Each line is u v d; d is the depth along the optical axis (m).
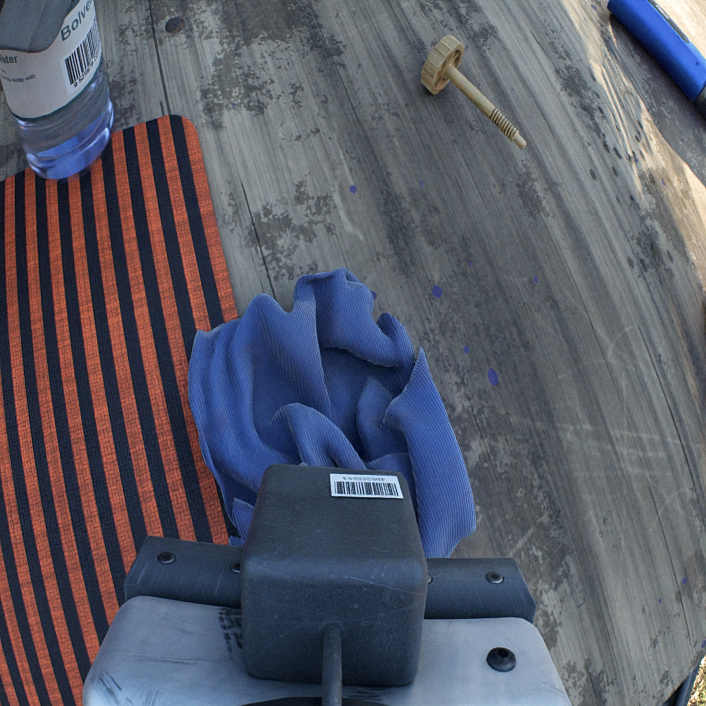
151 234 0.299
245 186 0.320
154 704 0.081
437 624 0.107
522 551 0.285
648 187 0.384
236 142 0.328
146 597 0.106
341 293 0.283
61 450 0.257
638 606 0.286
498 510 0.290
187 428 0.272
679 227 0.379
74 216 0.294
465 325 0.318
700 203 0.395
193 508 0.262
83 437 0.261
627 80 0.420
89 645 0.232
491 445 0.300
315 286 0.289
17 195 0.291
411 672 0.090
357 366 0.295
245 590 0.086
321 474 0.113
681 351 0.344
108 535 0.250
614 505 0.302
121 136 0.314
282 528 0.093
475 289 0.326
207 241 0.304
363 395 0.277
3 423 0.253
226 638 0.098
